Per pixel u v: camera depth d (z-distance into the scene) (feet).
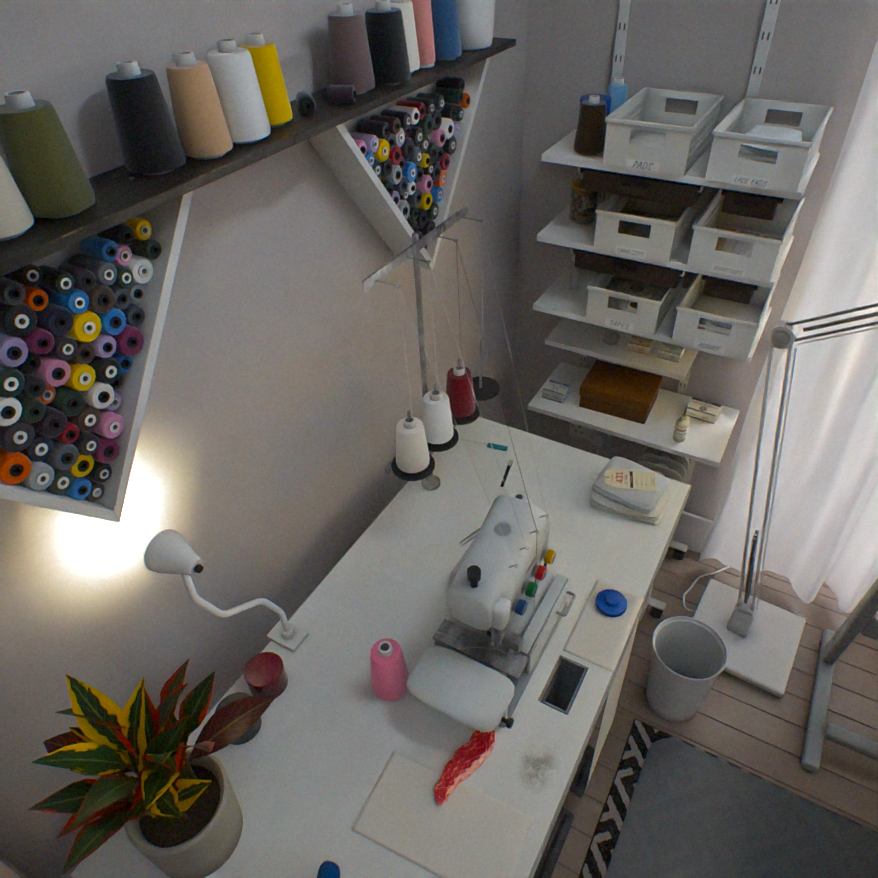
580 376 6.869
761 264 4.656
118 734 2.701
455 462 5.299
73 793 2.540
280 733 3.666
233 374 3.650
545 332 7.026
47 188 2.214
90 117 2.559
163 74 2.769
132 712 2.721
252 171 3.341
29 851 3.383
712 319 5.046
